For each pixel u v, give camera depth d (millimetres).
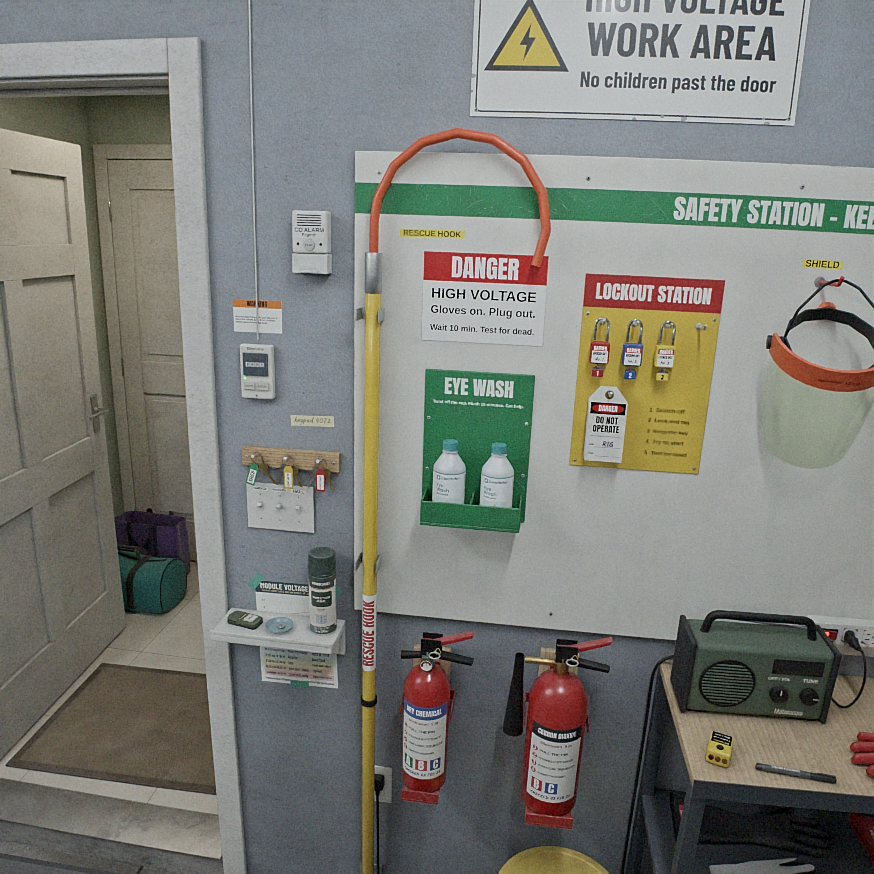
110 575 2913
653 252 1347
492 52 1302
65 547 2601
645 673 1614
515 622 1602
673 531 1493
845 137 1262
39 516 2413
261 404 1560
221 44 1364
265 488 1607
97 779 2200
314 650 1569
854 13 1206
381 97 1353
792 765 1264
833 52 1227
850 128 1257
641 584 1536
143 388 3473
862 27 1210
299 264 1427
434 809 1802
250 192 1436
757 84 1257
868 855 1497
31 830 2031
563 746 1508
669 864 1475
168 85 1460
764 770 1246
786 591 1496
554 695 1494
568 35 1277
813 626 1371
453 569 1586
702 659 1367
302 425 1559
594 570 1542
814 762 1272
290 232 1448
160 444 3548
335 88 1359
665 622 1553
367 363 1441
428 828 1822
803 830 1538
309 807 1856
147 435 3546
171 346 3397
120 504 3678
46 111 2879
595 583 1550
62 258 2460
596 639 1606
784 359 1218
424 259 1407
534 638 1627
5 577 2264
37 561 2432
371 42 1328
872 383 1169
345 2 1314
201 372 1541
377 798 1790
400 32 1316
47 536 2464
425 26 1308
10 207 2167
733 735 1344
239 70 1373
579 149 1331
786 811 1623
